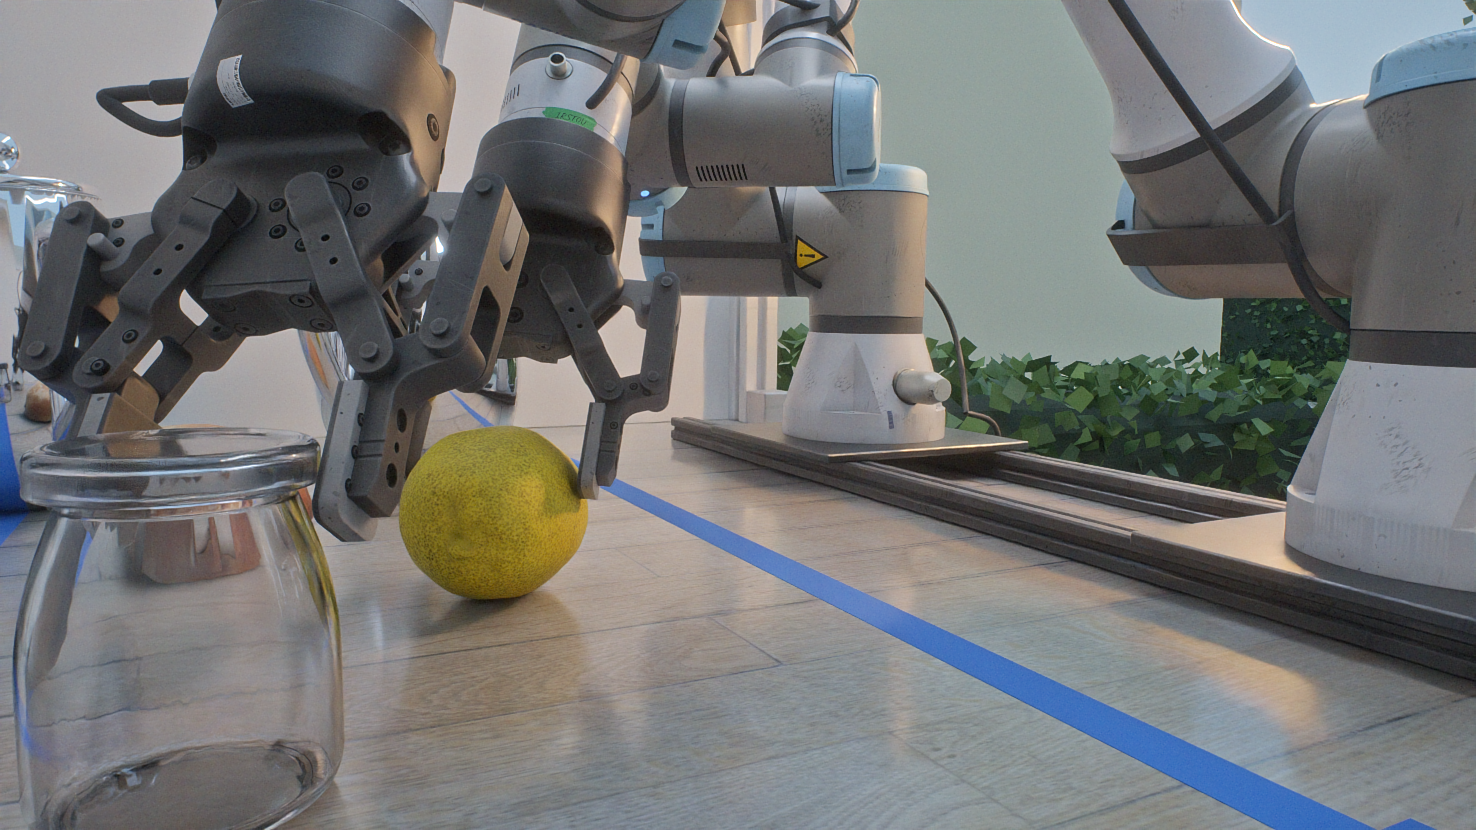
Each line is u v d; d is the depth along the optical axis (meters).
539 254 0.453
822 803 0.252
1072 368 1.776
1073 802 0.254
